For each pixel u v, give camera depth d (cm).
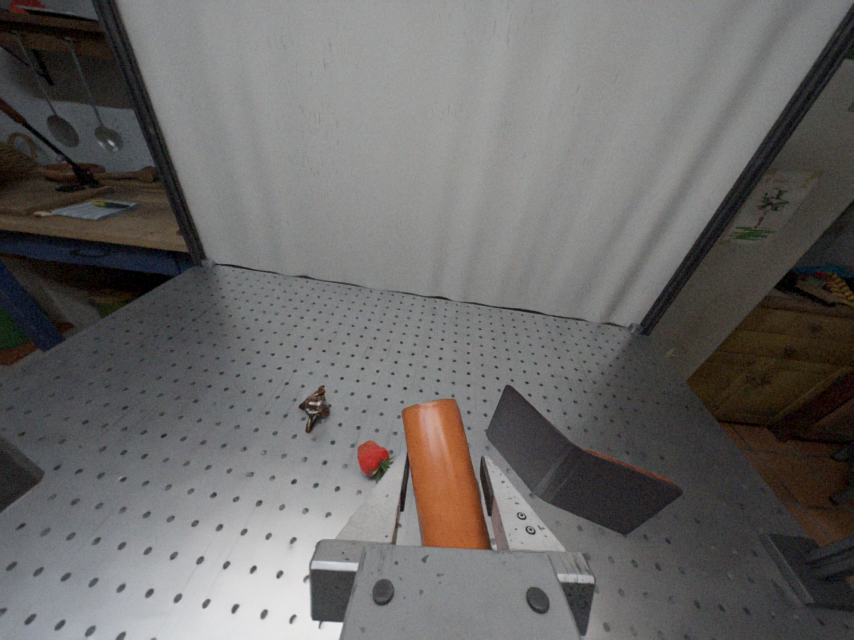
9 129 124.7
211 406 38.2
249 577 25.4
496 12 39.6
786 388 136.1
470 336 56.8
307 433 36.9
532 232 56.5
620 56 41.0
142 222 93.8
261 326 52.0
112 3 41.6
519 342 57.1
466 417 41.6
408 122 47.8
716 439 43.5
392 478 15.8
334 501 31.0
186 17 43.0
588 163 49.2
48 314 133.6
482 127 47.3
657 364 56.6
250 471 32.4
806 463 143.7
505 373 49.7
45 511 27.2
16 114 85.9
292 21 41.9
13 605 22.3
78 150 128.7
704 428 45.0
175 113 50.5
